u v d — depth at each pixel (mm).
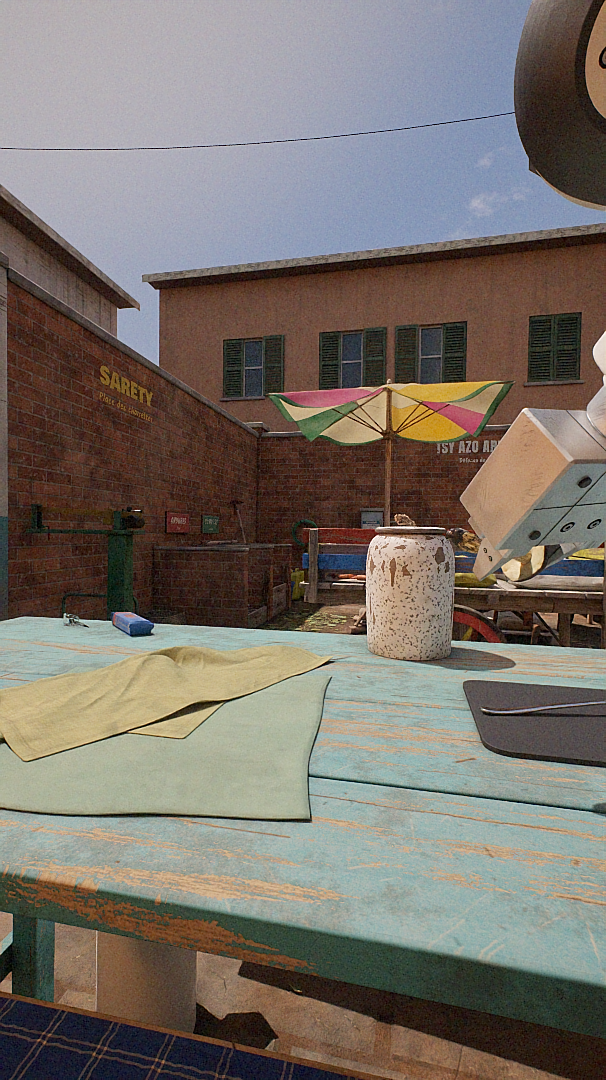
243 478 6648
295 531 7130
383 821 285
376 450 6861
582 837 273
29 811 289
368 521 6733
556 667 620
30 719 403
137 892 229
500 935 206
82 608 3408
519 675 583
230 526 6195
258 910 217
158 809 289
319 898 225
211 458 5567
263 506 7227
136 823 280
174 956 826
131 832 272
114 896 229
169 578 4303
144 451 4165
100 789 312
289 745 379
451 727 422
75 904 234
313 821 284
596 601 2292
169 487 4607
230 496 6177
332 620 4978
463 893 229
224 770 339
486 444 6549
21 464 2855
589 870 246
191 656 600
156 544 4388
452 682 551
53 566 3124
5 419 2739
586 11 156
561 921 214
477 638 3185
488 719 431
